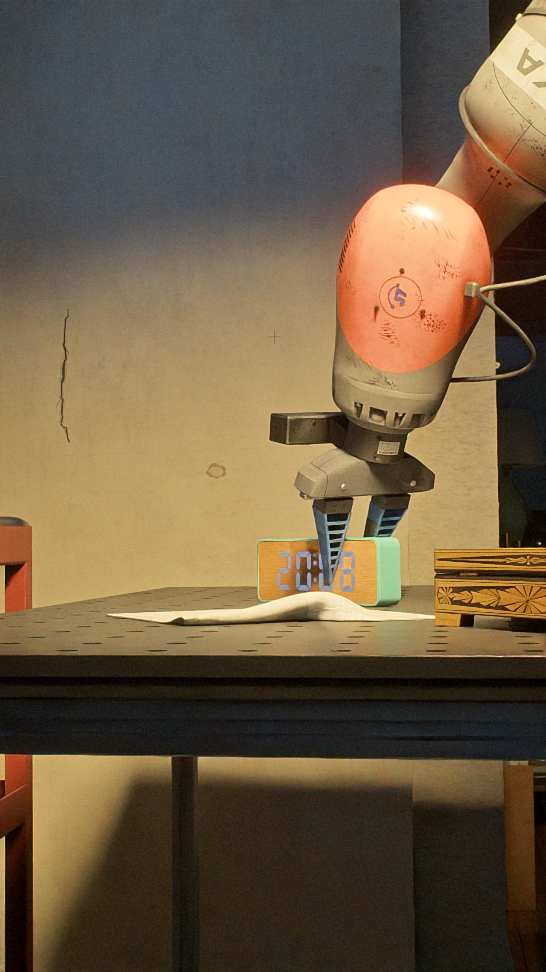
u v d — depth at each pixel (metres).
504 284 1.055
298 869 2.268
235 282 2.329
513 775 2.990
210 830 2.289
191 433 2.326
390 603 1.170
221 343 2.327
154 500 2.328
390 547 1.168
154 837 2.301
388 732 0.684
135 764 2.311
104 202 2.365
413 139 2.347
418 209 1.037
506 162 1.030
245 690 0.679
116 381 2.347
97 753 0.699
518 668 0.659
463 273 1.046
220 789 2.290
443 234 1.034
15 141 2.391
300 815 2.271
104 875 2.309
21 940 1.646
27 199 2.383
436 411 1.128
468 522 2.304
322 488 1.127
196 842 1.742
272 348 2.315
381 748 0.678
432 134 2.343
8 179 2.389
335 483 1.132
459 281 1.047
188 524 2.319
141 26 2.372
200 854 2.290
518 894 2.977
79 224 2.369
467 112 1.044
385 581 1.162
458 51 2.344
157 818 2.302
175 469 2.326
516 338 10.165
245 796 2.285
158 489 2.329
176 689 0.684
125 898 2.302
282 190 2.326
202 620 0.924
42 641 0.790
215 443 2.320
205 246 2.338
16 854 1.652
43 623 0.974
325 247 2.312
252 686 0.679
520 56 0.991
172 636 0.821
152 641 0.781
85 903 2.310
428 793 2.291
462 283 1.050
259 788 2.282
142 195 2.357
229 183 2.338
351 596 1.179
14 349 2.373
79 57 2.383
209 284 2.334
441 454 2.315
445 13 2.350
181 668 0.683
